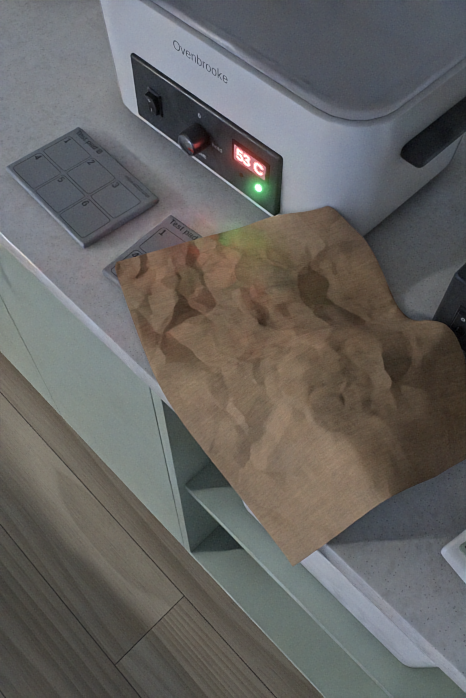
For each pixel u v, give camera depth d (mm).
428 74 559
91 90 810
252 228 684
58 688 1278
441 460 520
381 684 843
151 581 1380
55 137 767
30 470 1502
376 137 540
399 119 537
